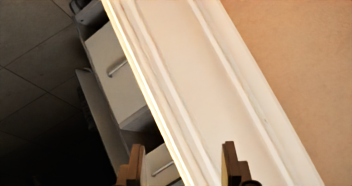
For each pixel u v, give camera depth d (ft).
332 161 1.318
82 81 5.917
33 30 6.337
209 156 1.393
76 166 11.780
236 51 1.432
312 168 1.266
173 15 1.551
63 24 6.534
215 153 1.379
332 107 1.365
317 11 1.468
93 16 6.045
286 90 1.422
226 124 1.391
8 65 6.766
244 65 1.411
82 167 12.039
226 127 1.388
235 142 1.367
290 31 1.474
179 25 1.534
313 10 1.473
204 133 1.407
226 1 1.571
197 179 1.378
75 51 7.267
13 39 6.299
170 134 1.447
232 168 0.792
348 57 1.395
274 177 1.301
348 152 1.312
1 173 10.096
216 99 1.422
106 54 5.612
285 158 1.303
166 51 1.524
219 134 1.389
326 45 1.426
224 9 1.497
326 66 1.407
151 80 1.519
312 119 1.372
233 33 1.453
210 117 1.413
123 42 1.638
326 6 1.464
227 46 1.448
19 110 8.054
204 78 1.454
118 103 5.402
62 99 8.415
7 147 9.102
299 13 1.483
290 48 1.458
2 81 7.048
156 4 1.585
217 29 1.475
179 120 1.450
